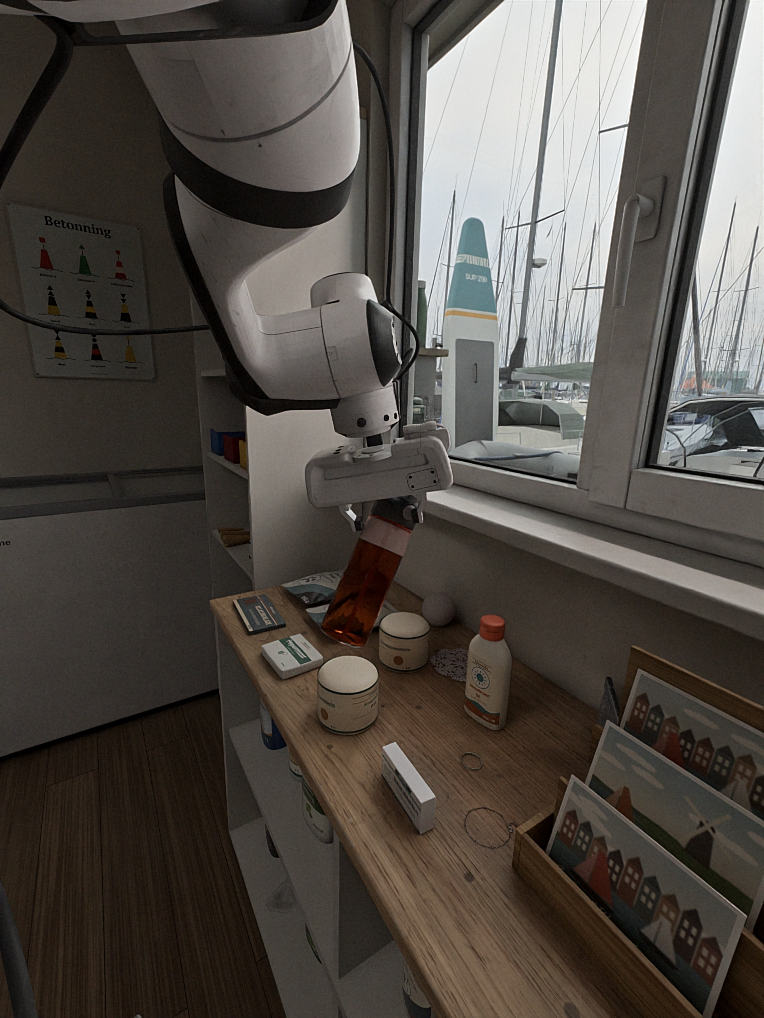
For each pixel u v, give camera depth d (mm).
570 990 399
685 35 569
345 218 1114
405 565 1170
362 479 623
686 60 570
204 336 1484
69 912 1137
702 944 376
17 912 1138
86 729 1655
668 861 402
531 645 845
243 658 858
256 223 281
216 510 1628
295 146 244
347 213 1114
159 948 1068
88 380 1954
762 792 412
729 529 581
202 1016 959
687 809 425
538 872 463
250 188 260
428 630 830
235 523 1674
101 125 1803
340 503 640
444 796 577
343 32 230
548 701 757
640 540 676
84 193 1819
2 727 1518
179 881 1205
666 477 637
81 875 1219
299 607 1056
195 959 1049
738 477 598
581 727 701
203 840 1310
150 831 1335
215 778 1511
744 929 362
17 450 1885
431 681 800
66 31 159
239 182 258
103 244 1875
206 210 286
